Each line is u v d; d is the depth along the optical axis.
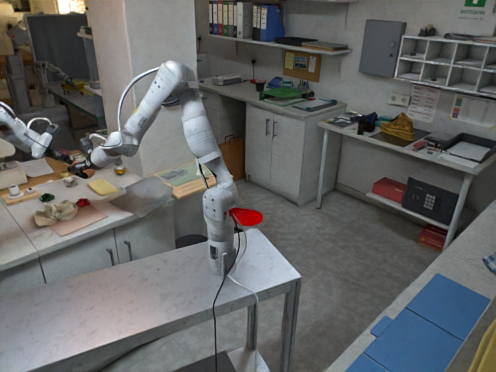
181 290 1.276
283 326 1.474
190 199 2.420
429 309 1.134
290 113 3.116
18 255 1.399
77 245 1.550
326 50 3.051
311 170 3.363
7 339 1.086
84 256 1.591
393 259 2.794
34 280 1.474
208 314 1.220
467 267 1.321
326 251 2.860
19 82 3.279
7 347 1.062
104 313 1.179
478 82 2.378
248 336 1.879
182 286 1.293
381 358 0.978
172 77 1.163
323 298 2.422
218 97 3.763
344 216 3.312
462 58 2.538
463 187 2.429
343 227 3.157
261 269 1.382
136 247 1.765
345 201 3.550
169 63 1.163
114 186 1.897
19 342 1.078
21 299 1.224
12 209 1.683
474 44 2.330
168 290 1.275
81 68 4.401
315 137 3.228
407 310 1.128
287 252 2.837
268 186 3.692
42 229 1.551
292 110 3.145
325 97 3.540
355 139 3.442
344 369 0.953
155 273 1.349
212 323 2.220
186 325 1.196
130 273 1.346
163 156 2.160
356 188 3.597
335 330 2.196
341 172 3.668
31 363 1.019
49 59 4.149
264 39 3.472
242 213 2.586
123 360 1.988
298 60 3.613
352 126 2.999
